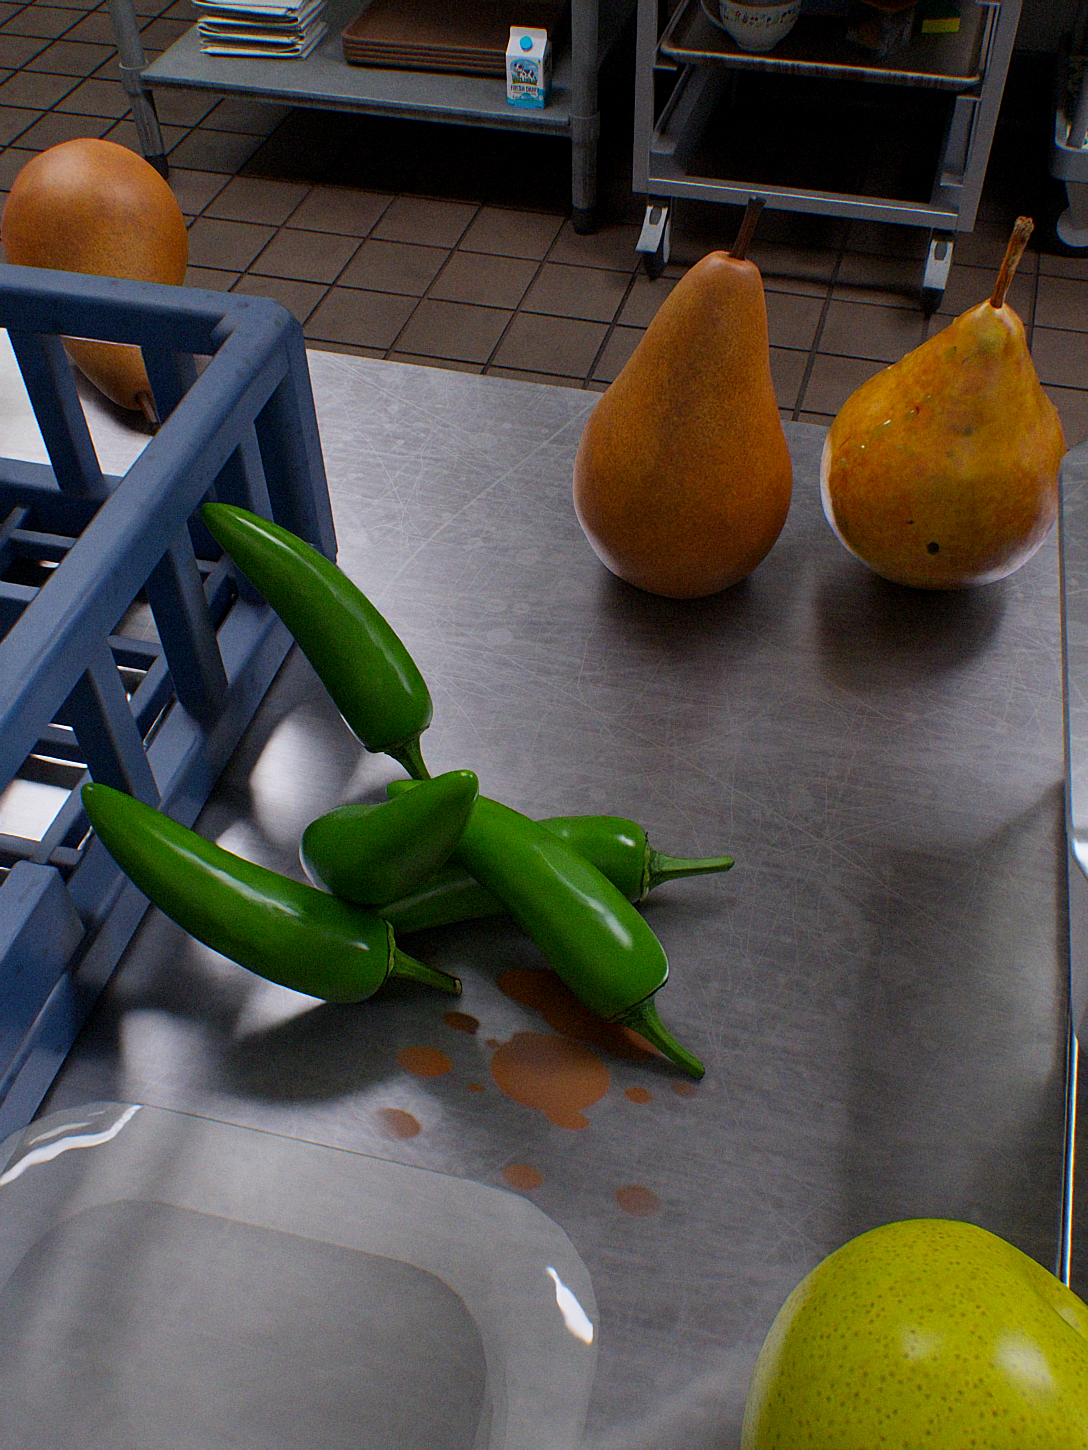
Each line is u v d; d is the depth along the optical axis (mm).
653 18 2020
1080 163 2186
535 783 418
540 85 2268
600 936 343
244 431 393
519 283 2317
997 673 445
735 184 2177
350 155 2634
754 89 2735
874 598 470
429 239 2419
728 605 469
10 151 2671
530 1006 366
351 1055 358
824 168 2568
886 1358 236
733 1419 298
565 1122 344
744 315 407
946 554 431
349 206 2502
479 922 385
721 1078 352
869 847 400
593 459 439
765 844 401
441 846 318
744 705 438
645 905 388
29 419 547
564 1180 335
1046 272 2312
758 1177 335
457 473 519
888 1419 230
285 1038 362
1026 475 420
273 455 432
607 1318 313
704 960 376
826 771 419
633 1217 328
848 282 2302
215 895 335
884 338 2189
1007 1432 224
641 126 2138
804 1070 353
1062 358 2145
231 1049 360
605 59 2435
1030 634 457
